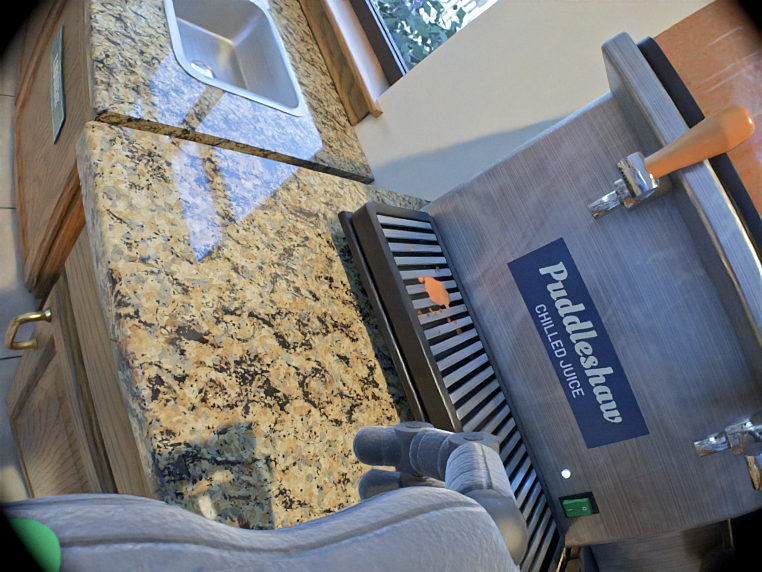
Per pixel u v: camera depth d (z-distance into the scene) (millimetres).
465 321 399
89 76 442
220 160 296
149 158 246
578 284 364
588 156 352
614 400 350
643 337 335
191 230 251
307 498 235
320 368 289
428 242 437
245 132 608
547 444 387
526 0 674
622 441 347
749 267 222
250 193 307
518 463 391
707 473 306
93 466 312
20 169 794
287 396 256
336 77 919
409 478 146
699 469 310
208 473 197
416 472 138
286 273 302
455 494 76
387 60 980
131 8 514
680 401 319
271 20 821
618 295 345
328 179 403
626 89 259
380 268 334
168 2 580
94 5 460
